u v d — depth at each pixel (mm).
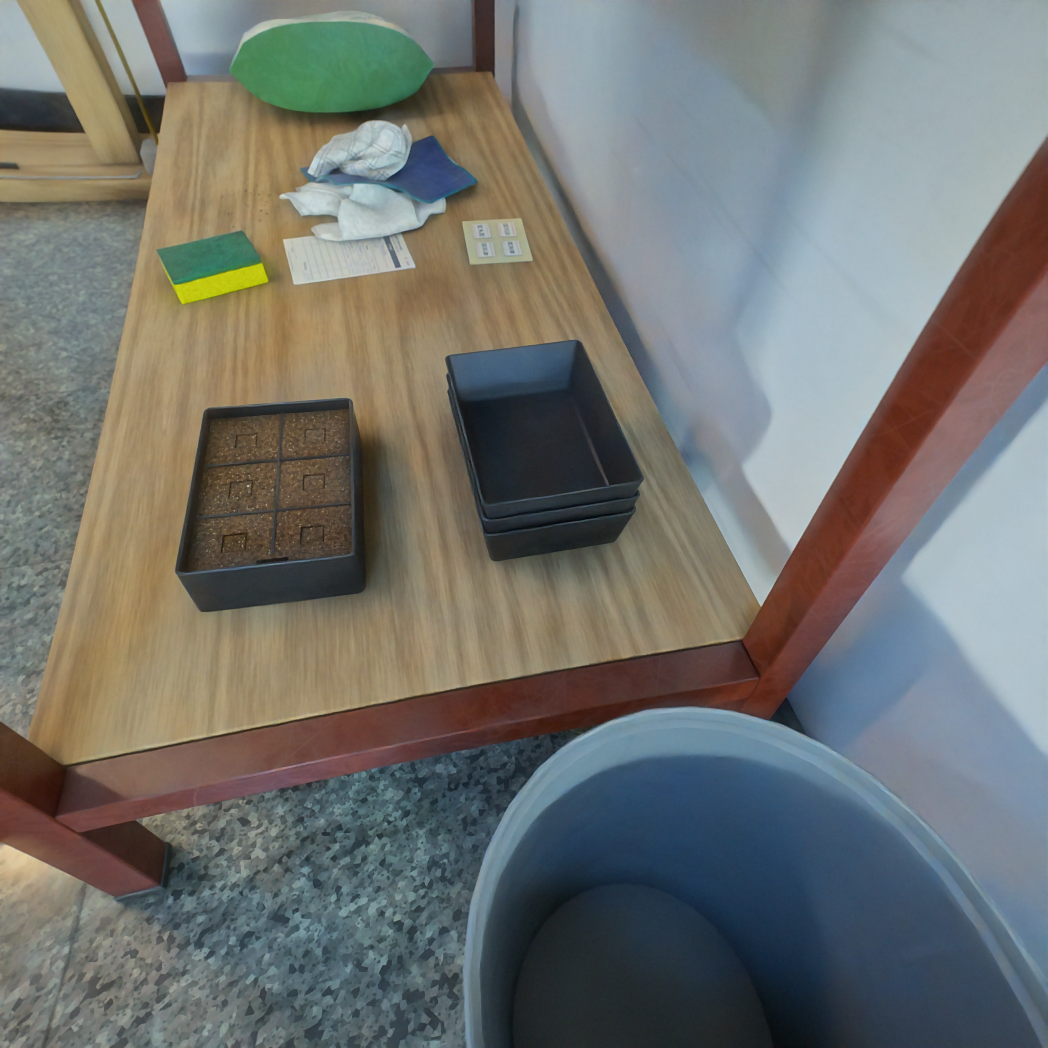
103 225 1302
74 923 600
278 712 501
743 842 494
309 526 556
